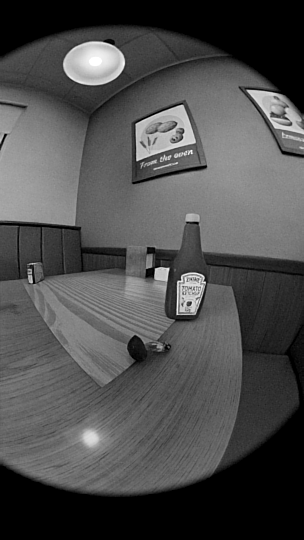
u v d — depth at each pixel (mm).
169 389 91
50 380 95
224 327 185
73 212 1315
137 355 126
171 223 656
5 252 745
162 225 693
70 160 1178
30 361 114
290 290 243
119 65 190
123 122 811
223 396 62
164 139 602
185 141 519
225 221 466
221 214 475
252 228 380
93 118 1125
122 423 58
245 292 409
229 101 231
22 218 946
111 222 966
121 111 810
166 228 678
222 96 240
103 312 270
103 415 65
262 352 297
